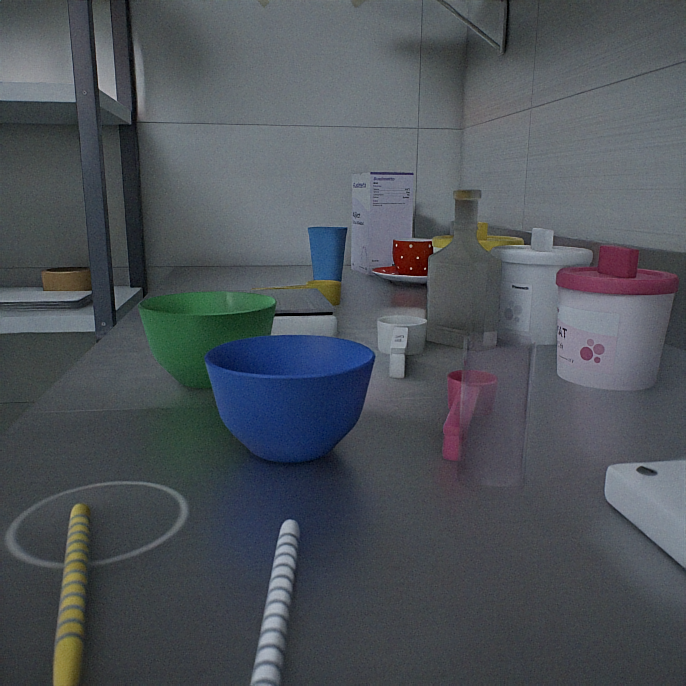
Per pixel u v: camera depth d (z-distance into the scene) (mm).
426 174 1413
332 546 292
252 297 579
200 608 248
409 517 319
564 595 257
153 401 492
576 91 906
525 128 1077
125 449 400
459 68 1370
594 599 255
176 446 405
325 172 1382
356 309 890
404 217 1248
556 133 968
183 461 383
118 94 1260
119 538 297
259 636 232
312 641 230
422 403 492
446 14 1341
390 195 1230
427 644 229
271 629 222
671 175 705
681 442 418
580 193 901
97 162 988
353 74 1343
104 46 1267
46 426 438
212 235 1380
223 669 216
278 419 351
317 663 219
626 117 787
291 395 344
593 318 521
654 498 296
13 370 1389
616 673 216
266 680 199
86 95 964
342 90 1348
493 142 1220
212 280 1173
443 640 231
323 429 360
